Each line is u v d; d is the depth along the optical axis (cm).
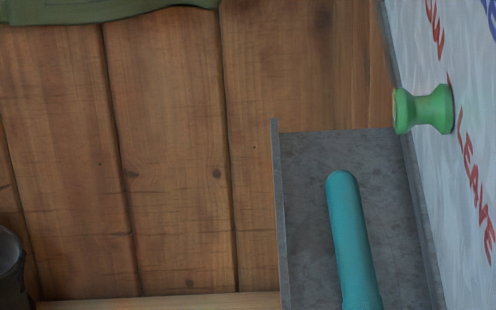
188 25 126.0
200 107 133.3
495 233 37.3
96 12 112.2
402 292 51.9
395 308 51.2
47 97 131.8
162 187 141.0
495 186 36.9
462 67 41.8
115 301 151.8
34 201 142.0
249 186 141.2
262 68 129.9
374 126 86.9
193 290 152.8
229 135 136.4
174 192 141.6
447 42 44.8
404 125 44.0
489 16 36.4
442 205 48.2
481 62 38.1
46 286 151.7
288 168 58.5
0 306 134.3
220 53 128.9
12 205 142.3
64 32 126.2
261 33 126.9
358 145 59.6
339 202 54.3
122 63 129.0
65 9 112.0
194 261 149.3
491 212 37.8
